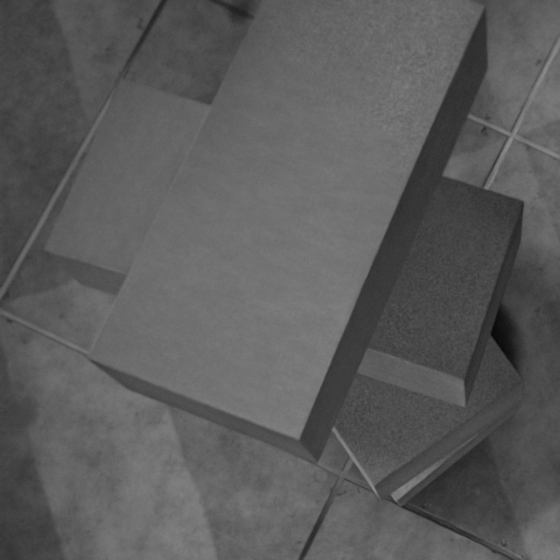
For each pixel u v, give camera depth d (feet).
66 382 1.820
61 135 1.885
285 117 1.210
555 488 1.805
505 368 1.434
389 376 1.391
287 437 1.134
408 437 1.412
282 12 1.240
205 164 1.199
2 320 1.835
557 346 1.841
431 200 1.336
